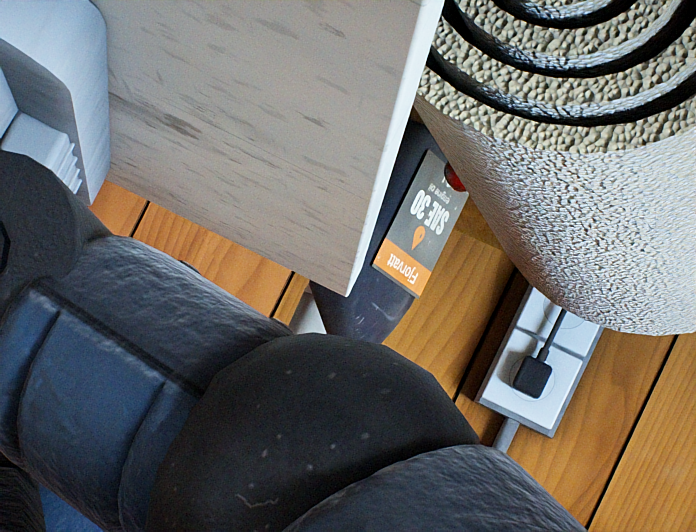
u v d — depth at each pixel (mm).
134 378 113
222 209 753
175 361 113
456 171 958
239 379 111
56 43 419
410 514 101
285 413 108
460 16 888
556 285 1066
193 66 449
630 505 1903
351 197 539
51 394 116
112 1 416
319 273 824
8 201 123
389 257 1394
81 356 115
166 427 111
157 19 412
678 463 1905
